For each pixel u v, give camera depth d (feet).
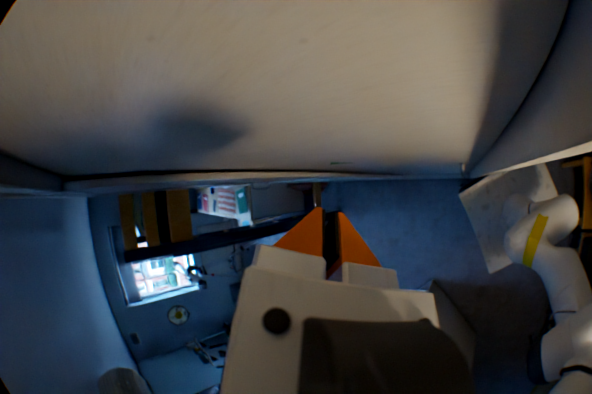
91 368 1.719
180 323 8.600
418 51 0.201
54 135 0.241
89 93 0.181
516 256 1.086
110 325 4.865
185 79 0.250
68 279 2.419
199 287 9.770
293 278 0.164
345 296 0.165
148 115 0.346
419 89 0.318
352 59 0.243
